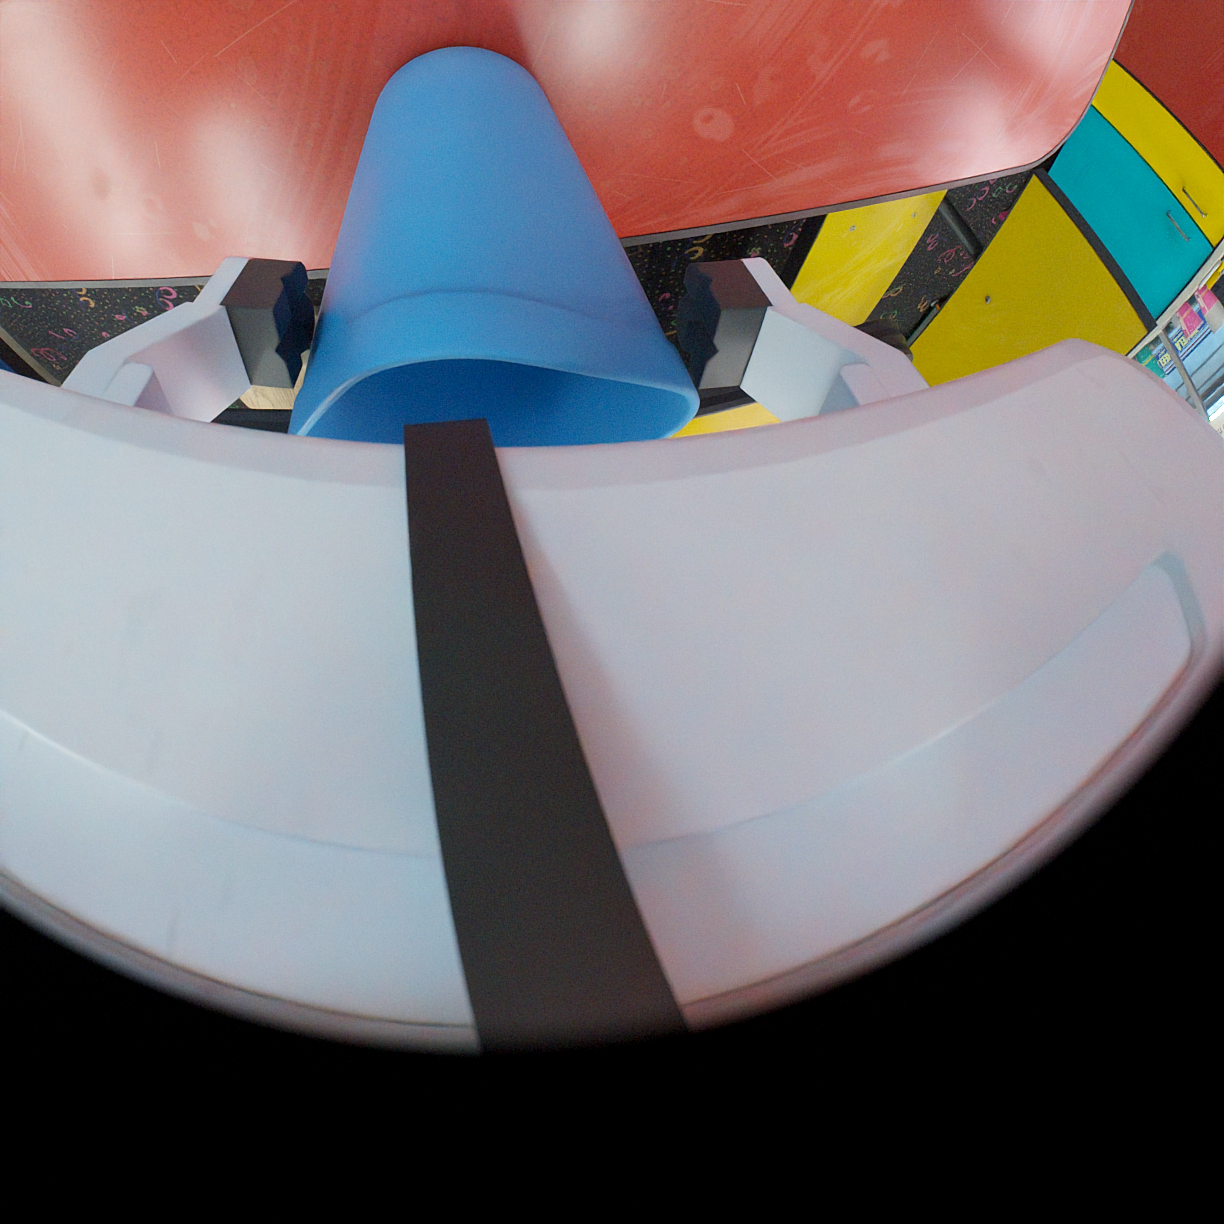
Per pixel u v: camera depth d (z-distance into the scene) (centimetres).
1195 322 60.0
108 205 17.2
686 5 14.4
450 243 7.9
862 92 16.9
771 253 147.1
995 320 54.5
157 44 13.5
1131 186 89.6
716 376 8.5
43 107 14.2
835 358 6.8
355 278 8.4
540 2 14.1
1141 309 28.9
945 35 15.5
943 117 18.2
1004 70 16.7
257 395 86.3
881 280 82.4
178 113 15.1
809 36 15.3
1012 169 21.2
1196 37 19.7
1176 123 69.1
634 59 15.5
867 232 71.7
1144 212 83.8
